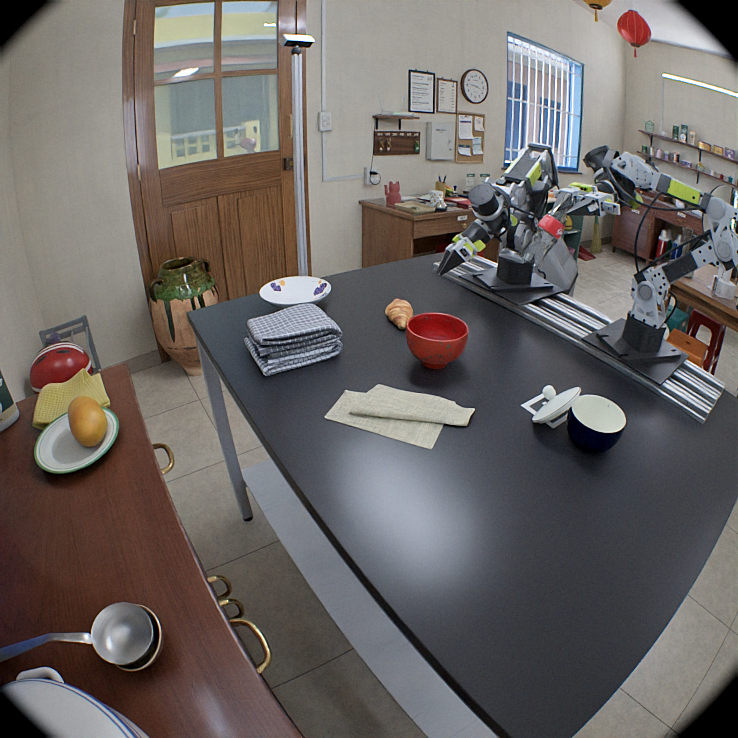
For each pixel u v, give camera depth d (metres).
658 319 0.831
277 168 2.340
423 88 2.564
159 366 2.458
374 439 0.707
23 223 1.616
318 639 1.153
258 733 0.298
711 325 2.091
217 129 2.027
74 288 1.960
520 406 0.775
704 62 2.724
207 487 1.684
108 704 0.290
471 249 0.949
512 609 0.441
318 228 2.691
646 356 0.839
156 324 2.085
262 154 2.246
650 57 3.325
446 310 1.112
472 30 2.494
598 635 0.389
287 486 1.408
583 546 0.507
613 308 3.216
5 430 0.651
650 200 3.937
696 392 0.770
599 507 0.562
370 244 2.825
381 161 2.699
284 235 2.582
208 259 2.377
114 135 1.712
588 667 0.355
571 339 0.973
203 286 2.080
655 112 3.693
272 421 0.743
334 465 0.657
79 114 1.534
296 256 2.698
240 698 0.331
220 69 1.844
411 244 2.487
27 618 0.351
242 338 0.990
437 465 0.655
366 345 0.960
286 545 1.207
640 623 0.388
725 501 0.524
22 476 0.559
